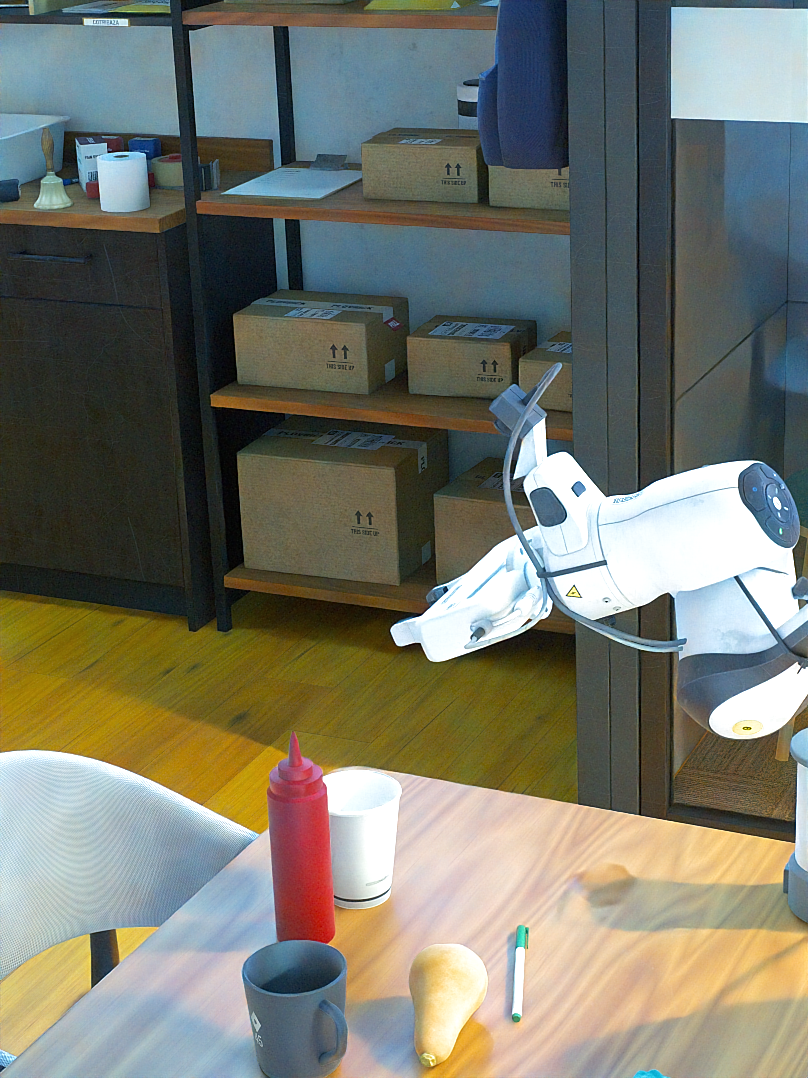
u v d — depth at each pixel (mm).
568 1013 1887
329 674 4426
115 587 4802
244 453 4550
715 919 2025
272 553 4605
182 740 4162
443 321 4477
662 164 3224
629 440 3394
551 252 4551
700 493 1621
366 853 2040
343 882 2057
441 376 4377
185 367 4498
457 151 4184
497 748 4075
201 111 4785
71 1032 1890
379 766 4024
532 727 4154
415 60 4534
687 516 1620
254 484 4564
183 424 4516
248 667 4475
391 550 4491
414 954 1988
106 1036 1882
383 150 4239
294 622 4692
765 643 1628
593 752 3612
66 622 4743
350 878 2052
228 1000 1928
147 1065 1838
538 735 4121
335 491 4494
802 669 1620
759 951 1969
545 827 2207
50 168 4464
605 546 1651
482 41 4459
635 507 1653
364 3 4202
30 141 4716
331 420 4742
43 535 4747
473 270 4640
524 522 4365
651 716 3545
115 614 4776
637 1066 1809
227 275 4616
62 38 4869
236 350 4510
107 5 4535
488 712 4225
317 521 4535
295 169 4587
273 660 4504
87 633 4680
